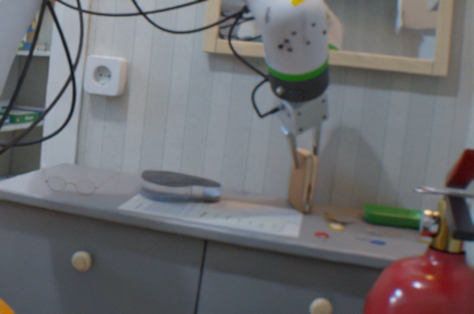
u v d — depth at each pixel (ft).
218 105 4.750
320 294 3.413
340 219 3.968
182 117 4.865
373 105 4.283
